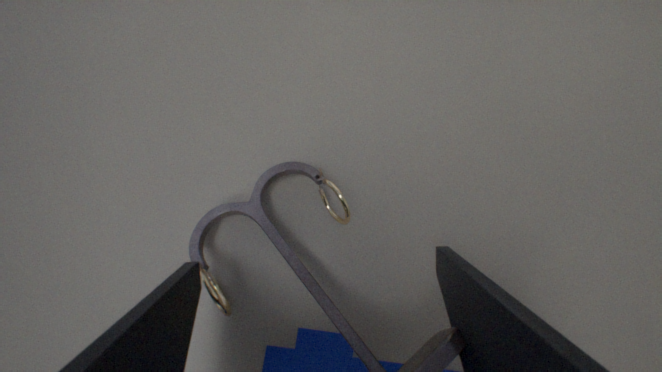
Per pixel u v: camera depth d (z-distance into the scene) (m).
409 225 0.150
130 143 0.153
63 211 0.142
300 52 0.173
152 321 0.083
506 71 0.178
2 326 0.128
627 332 0.143
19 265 0.135
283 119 0.161
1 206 0.141
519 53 0.182
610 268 0.151
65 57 0.163
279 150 0.157
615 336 0.142
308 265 0.142
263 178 0.143
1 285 0.132
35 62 0.161
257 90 0.165
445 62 0.177
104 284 0.135
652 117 0.176
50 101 0.156
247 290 0.138
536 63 0.181
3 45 0.163
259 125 0.160
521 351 0.070
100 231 0.141
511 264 0.148
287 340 0.133
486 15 0.188
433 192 0.156
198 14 0.176
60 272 0.135
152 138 0.154
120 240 0.140
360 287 0.141
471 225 0.152
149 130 0.155
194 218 0.145
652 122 0.175
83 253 0.138
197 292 0.112
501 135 0.167
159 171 0.150
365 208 0.151
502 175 0.161
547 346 0.061
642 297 0.148
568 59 0.183
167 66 0.166
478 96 0.173
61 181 0.146
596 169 0.165
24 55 0.162
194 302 0.109
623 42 0.189
